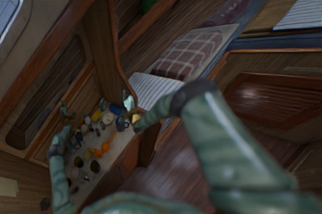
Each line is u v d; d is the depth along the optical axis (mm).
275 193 102
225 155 136
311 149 670
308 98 609
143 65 966
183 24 832
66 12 349
